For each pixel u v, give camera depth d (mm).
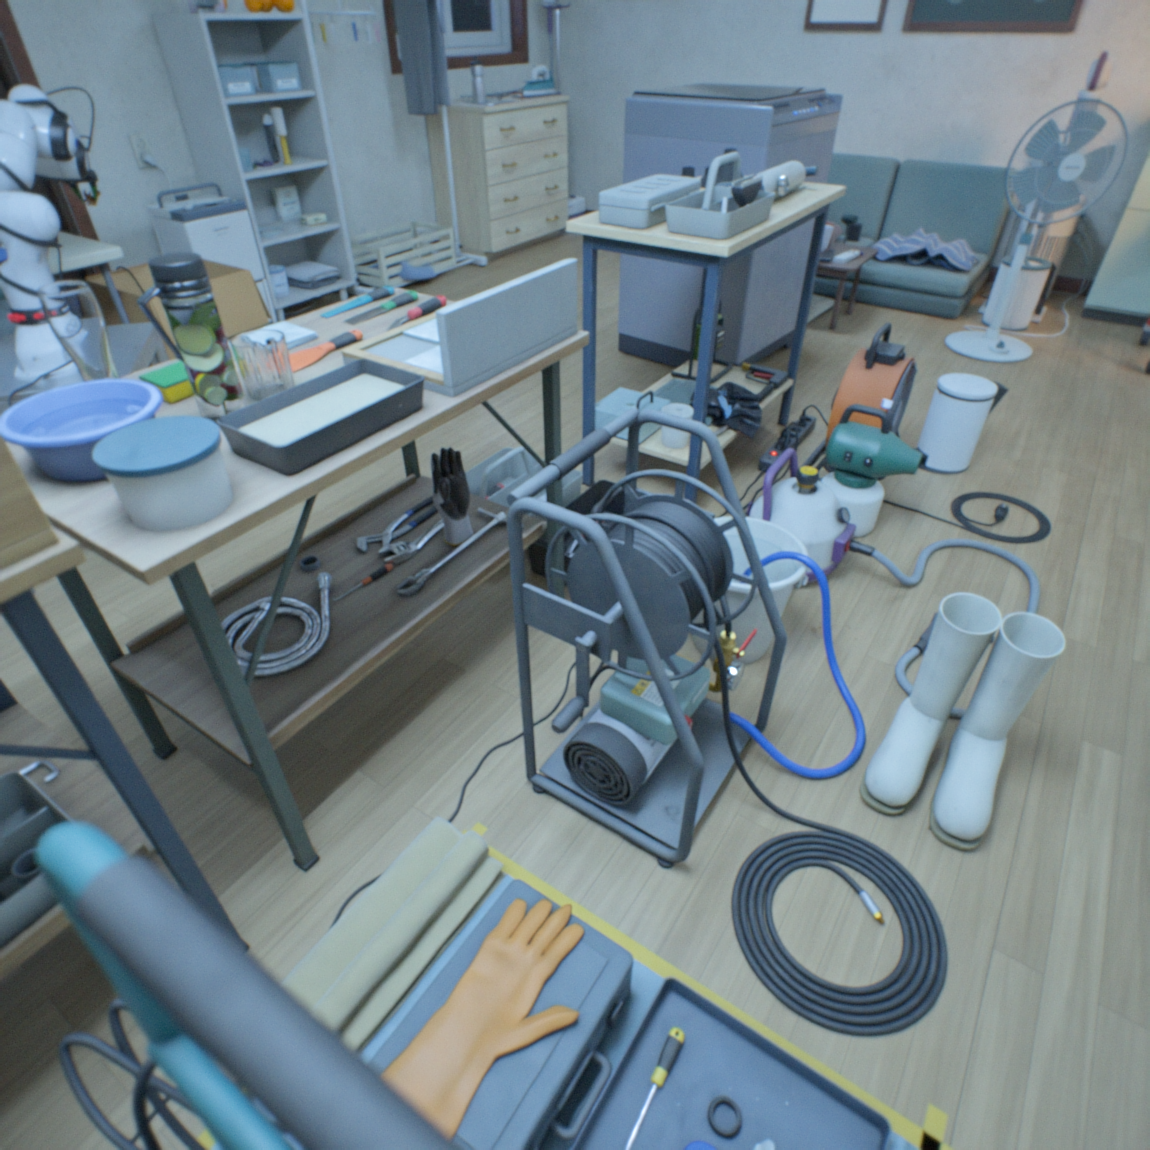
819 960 1161
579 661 1074
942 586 1913
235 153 3012
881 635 1764
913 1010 1103
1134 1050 1059
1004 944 1180
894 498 2259
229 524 866
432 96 3734
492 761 1471
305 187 3553
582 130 4928
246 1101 428
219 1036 259
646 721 1256
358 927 1152
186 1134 671
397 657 1709
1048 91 3522
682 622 1086
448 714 1570
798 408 2772
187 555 834
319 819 1367
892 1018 1084
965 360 3146
